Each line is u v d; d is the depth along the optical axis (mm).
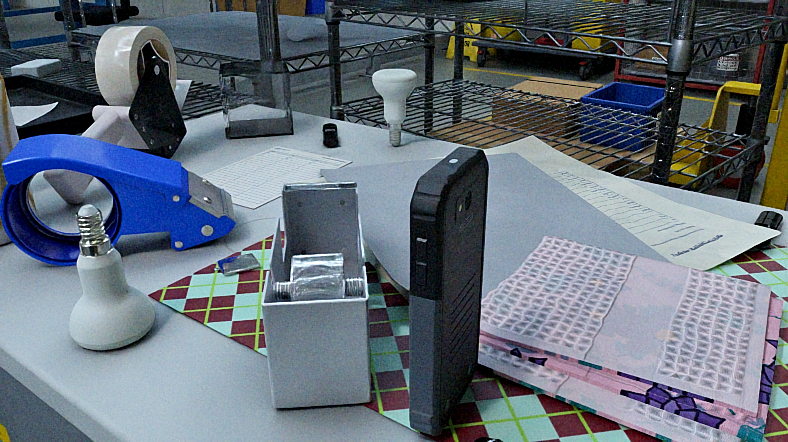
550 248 454
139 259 474
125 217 463
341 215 443
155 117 652
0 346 377
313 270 334
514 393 330
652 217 530
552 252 450
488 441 287
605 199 567
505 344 356
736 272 445
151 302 418
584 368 336
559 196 574
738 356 339
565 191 584
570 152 1400
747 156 1227
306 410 322
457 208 261
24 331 387
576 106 2842
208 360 360
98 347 363
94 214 351
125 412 321
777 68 1152
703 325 367
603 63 4809
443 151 703
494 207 551
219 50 1453
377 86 681
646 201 564
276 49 1070
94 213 352
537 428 306
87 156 451
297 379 313
